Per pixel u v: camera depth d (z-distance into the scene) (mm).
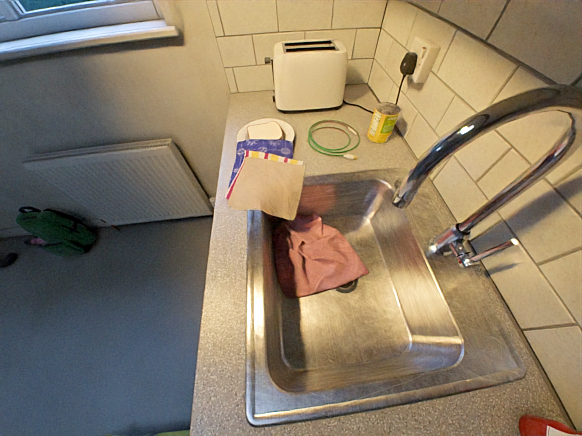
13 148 962
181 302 1275
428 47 498
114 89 821
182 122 983
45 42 655
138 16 720
